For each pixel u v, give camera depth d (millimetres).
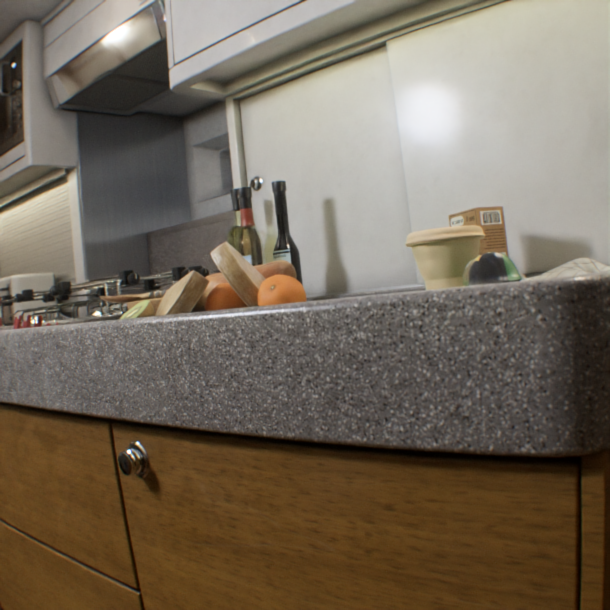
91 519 706
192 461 563
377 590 437
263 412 476
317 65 1431
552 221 1110
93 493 694
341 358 424
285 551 496
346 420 425
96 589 724
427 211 1281
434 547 403
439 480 398
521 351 341
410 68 1273
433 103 1247
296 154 1523
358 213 1420
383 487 427
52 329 691
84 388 652
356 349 415
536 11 1080
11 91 2141
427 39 1239
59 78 2037
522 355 340
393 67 1299
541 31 1080
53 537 788
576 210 1078
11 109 2143
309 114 1486
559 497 345
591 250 1066
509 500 366
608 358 325
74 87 2004
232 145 1630
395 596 427
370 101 1371
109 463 662
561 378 328
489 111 1169
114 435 648
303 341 444
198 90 1546
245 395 487
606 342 325
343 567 457
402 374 393
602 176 1039
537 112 1106
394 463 420
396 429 399
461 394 367
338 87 1424
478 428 361
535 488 354
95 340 627
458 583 392
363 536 442
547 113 1094
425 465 404
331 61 1413
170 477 588
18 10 1967
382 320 400
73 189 2220
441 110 1237
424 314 380
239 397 492
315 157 1486
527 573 360
